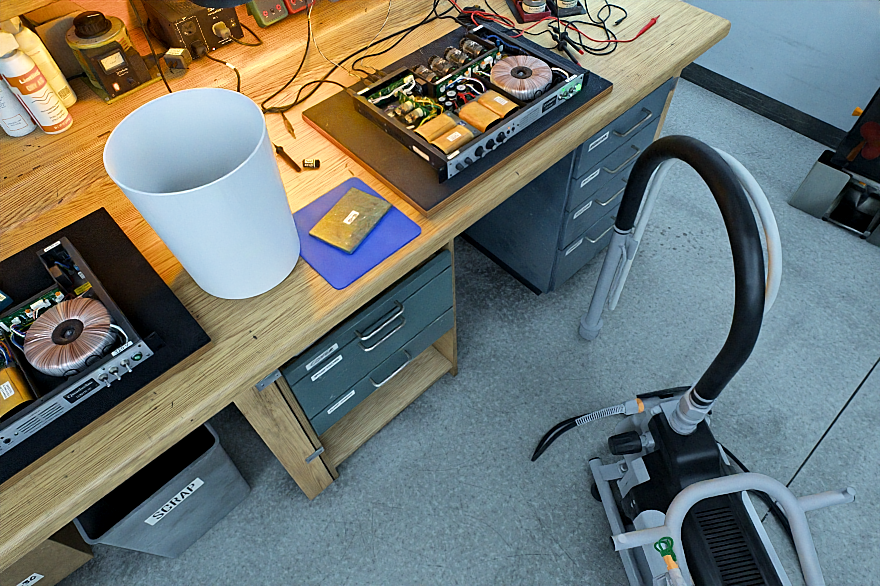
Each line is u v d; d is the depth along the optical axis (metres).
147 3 1.370
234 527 1.710
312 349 1.263
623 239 1.610
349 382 1.441
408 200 1.201
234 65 1.390
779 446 1.788
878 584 1.557
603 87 1.378
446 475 1.776
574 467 1.775
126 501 1.645
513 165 1.270
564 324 2.079
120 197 1.259
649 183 2.480
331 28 1.474
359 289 1.089
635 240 1.593
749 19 2.507
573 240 1.901
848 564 1.588
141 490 1.666
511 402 1.909
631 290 2.155
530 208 1.847
